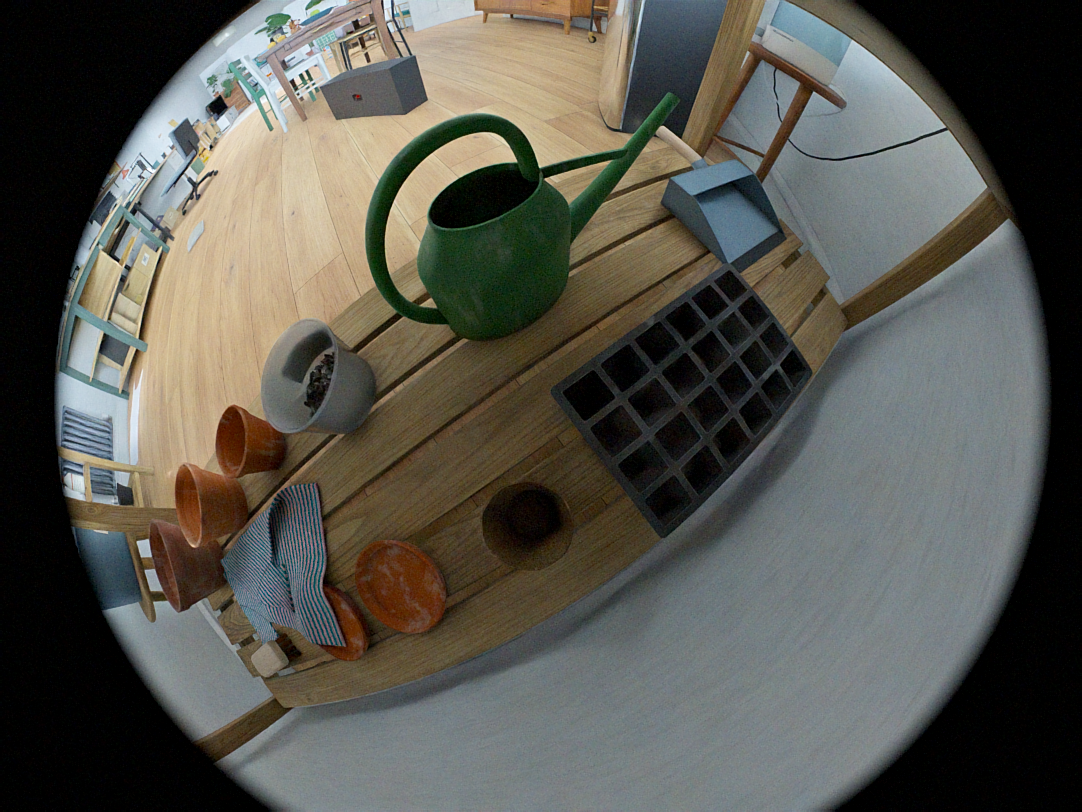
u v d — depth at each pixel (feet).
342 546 1.020
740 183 1.398
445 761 0.437
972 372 0.261
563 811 0.196
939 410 0.382
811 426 1.118
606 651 0.785
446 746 0.521
